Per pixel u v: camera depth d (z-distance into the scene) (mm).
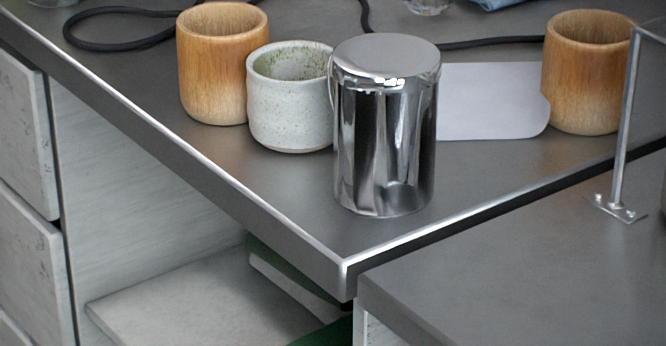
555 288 1013
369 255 1060
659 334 965
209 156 1184
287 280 1662
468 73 1305
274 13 1430
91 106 1338
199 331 1623
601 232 1075
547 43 1186
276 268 1654
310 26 1401
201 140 1207
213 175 1173
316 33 1387
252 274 1720
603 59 1158
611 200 1100
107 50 1356
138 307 1665
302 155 1183
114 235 1656
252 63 1177
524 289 1013
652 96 1262
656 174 1147
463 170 1157
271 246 1128
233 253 1760
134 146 1615
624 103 1054
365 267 1062
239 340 1608
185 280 1711
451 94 1270
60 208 1608
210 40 1181
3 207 1708
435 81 1050
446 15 1418
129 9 1428
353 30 1392
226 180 1157
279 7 1442
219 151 1191
